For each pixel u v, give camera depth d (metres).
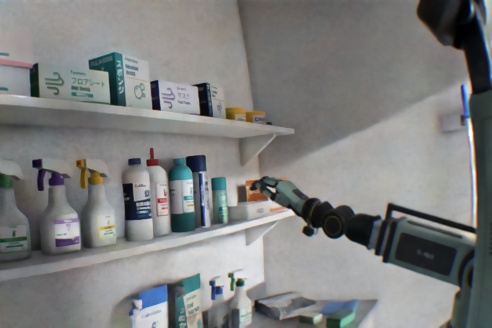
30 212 1.113
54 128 1.192
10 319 1.033
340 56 1.648
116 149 1.339
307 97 1.765
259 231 1.754
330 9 1.665
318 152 1.731
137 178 1.185
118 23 1.405
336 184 1.669
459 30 0.561
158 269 1.413
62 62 1.233
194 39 1.690
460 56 1.249
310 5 1.732
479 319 0.492
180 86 1.333
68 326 1.149
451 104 1.294
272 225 1.713
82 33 1.294
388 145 1.504
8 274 0.823
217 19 1.836
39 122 1.101
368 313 1.359
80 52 1.282
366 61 1.564
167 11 1.593
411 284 1.393
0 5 1.108
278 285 1.839
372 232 0.877
